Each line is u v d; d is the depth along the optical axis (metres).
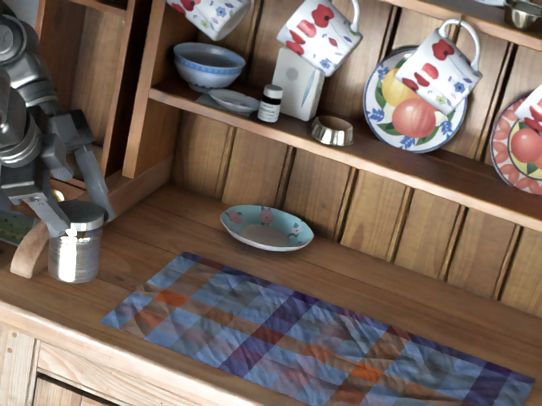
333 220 2.241
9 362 1.941
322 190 2.226
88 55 2.314
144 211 2.218
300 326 1.980
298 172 2.230
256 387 1.814
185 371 1.814
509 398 1.916
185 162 2.306
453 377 1.937
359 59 2.108
